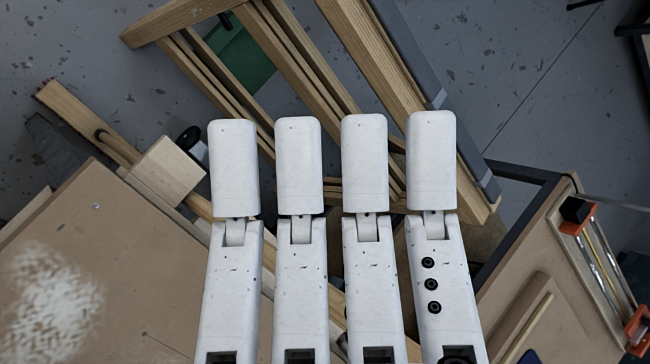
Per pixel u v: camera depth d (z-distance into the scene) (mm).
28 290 544
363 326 128
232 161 144
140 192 612
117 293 596
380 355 134
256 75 1517
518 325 1102
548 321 1165
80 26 1246
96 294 583
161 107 1391
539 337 1160
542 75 2264
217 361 133
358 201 144
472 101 2063
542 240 1138
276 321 130
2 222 1103
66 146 791
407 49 847
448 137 142
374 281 135
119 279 593
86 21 1250
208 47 1241
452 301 131
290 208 145
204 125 1468
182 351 661
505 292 1108
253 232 145
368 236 146
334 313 363
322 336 127
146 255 604
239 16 937
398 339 126
